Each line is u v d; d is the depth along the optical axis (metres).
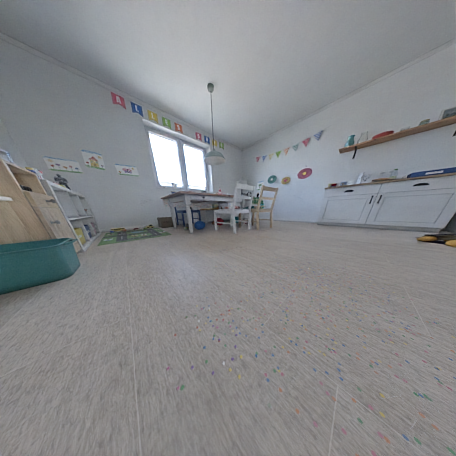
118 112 1.755
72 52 1.280
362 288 0.486
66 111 1.477
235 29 1.141
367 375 0.236
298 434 0.176
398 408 0.196
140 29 1.128
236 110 2.077
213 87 1.656
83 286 0.538
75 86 1.474
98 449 0.168
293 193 2.757
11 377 0.244
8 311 0.409
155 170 2.353
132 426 0.185
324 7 1.026
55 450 0.168
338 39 1.224
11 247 0.604
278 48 1.283
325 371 0.242
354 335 0.309
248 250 0.958
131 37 1.179
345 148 1.868
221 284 0.531
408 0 1.000
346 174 2.064
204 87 1.675
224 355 0.273
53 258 0.554
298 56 1.354
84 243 1.170
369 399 0.206
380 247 0.963
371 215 1.719
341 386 0.222
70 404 0.208
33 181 0.754
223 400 0.209
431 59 1.352
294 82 1.634
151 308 0.409
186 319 0.365
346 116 1.902
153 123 2.053
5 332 0.336
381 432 0.176
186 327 0.340
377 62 1.427
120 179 1.951
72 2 0.975
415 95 1.467
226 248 1.019
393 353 0.270
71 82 1.449
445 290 0.464
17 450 0.168
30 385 0.232
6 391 0.225
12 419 0.194
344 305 0.404
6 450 0.168
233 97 1.835
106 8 1.008
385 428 0.179
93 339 0.313
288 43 1.246
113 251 1.004
